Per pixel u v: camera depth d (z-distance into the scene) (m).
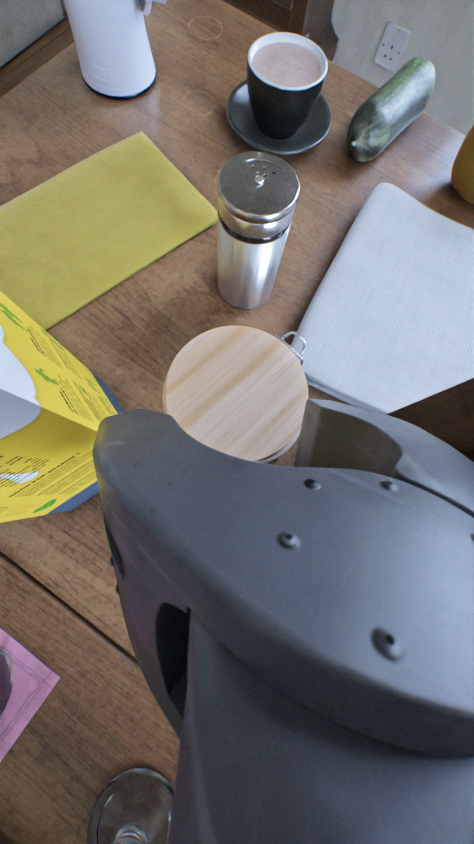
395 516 0.051
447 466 0.068
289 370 0.182
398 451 0.076
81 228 0.315
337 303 0.293
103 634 0.240
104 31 0.311
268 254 0.238
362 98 0.389
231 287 0.281
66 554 0.248
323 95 0.386
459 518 0.052
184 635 0.074
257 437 0.172
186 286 0.311
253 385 0.179
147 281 0.310
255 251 0.232
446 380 0.288
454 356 0.296
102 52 0.326
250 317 0.307
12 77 1.359
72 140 0.345
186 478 0.057
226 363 0.181
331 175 0.356
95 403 0.182
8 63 1.376
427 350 0.295
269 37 0.313
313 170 0.356
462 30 0.823
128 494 0.053
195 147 0.354
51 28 1.443
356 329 0.291
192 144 0.355
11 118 0.347
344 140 0.370
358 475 0.062
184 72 0.380
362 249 0.304
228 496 0.053
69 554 0.248
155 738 0.223
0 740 0.217
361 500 0.054
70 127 0.349
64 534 0.251
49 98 0.358
